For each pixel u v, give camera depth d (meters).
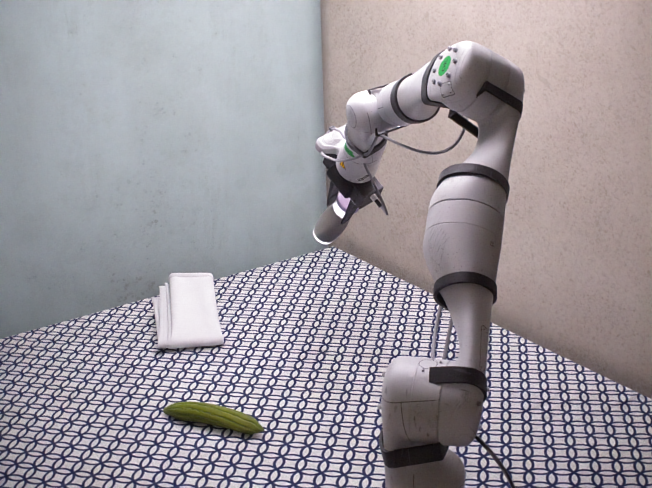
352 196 1.552
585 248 1.567
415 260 2.012
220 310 1.868
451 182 0.996
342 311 1.847
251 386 1.555
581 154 1.526
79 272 1.912
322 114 2.193
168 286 1.864
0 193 1.754
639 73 1.377
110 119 1.861
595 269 1.556
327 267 2.083
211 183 2.056
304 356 1.659
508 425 1.401
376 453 1.342
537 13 1.534
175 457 1.341
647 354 1.490
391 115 1.276
